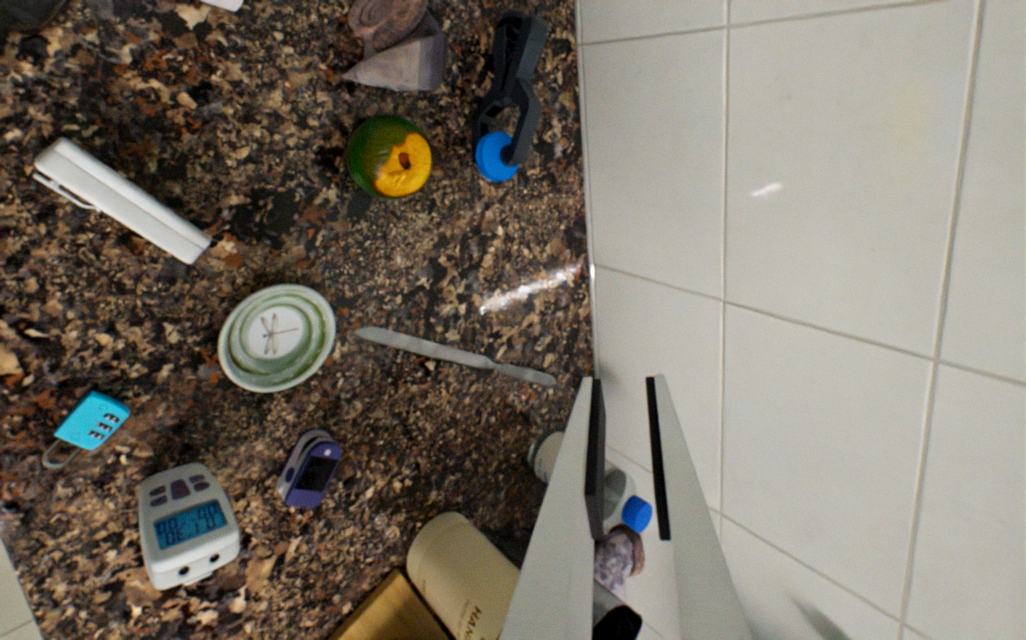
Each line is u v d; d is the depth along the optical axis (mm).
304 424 516
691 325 659
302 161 480
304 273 495
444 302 604
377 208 534
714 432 671
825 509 581
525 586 72
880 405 513
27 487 386
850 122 476
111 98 386
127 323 411
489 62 598
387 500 591
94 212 388
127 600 438
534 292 696
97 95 380
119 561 430
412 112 544
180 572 360
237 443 477
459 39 568
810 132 504
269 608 519
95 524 416
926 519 506
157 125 406
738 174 567
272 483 503
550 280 712
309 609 547
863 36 454
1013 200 406
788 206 535
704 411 675
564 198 707
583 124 717
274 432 498
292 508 520
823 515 585
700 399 675
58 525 401
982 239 425
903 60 437
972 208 425
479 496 683
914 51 430
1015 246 411
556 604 69
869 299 498
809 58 489
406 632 618
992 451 453
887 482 525
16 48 350
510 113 628
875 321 499
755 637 698
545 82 657
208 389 455
